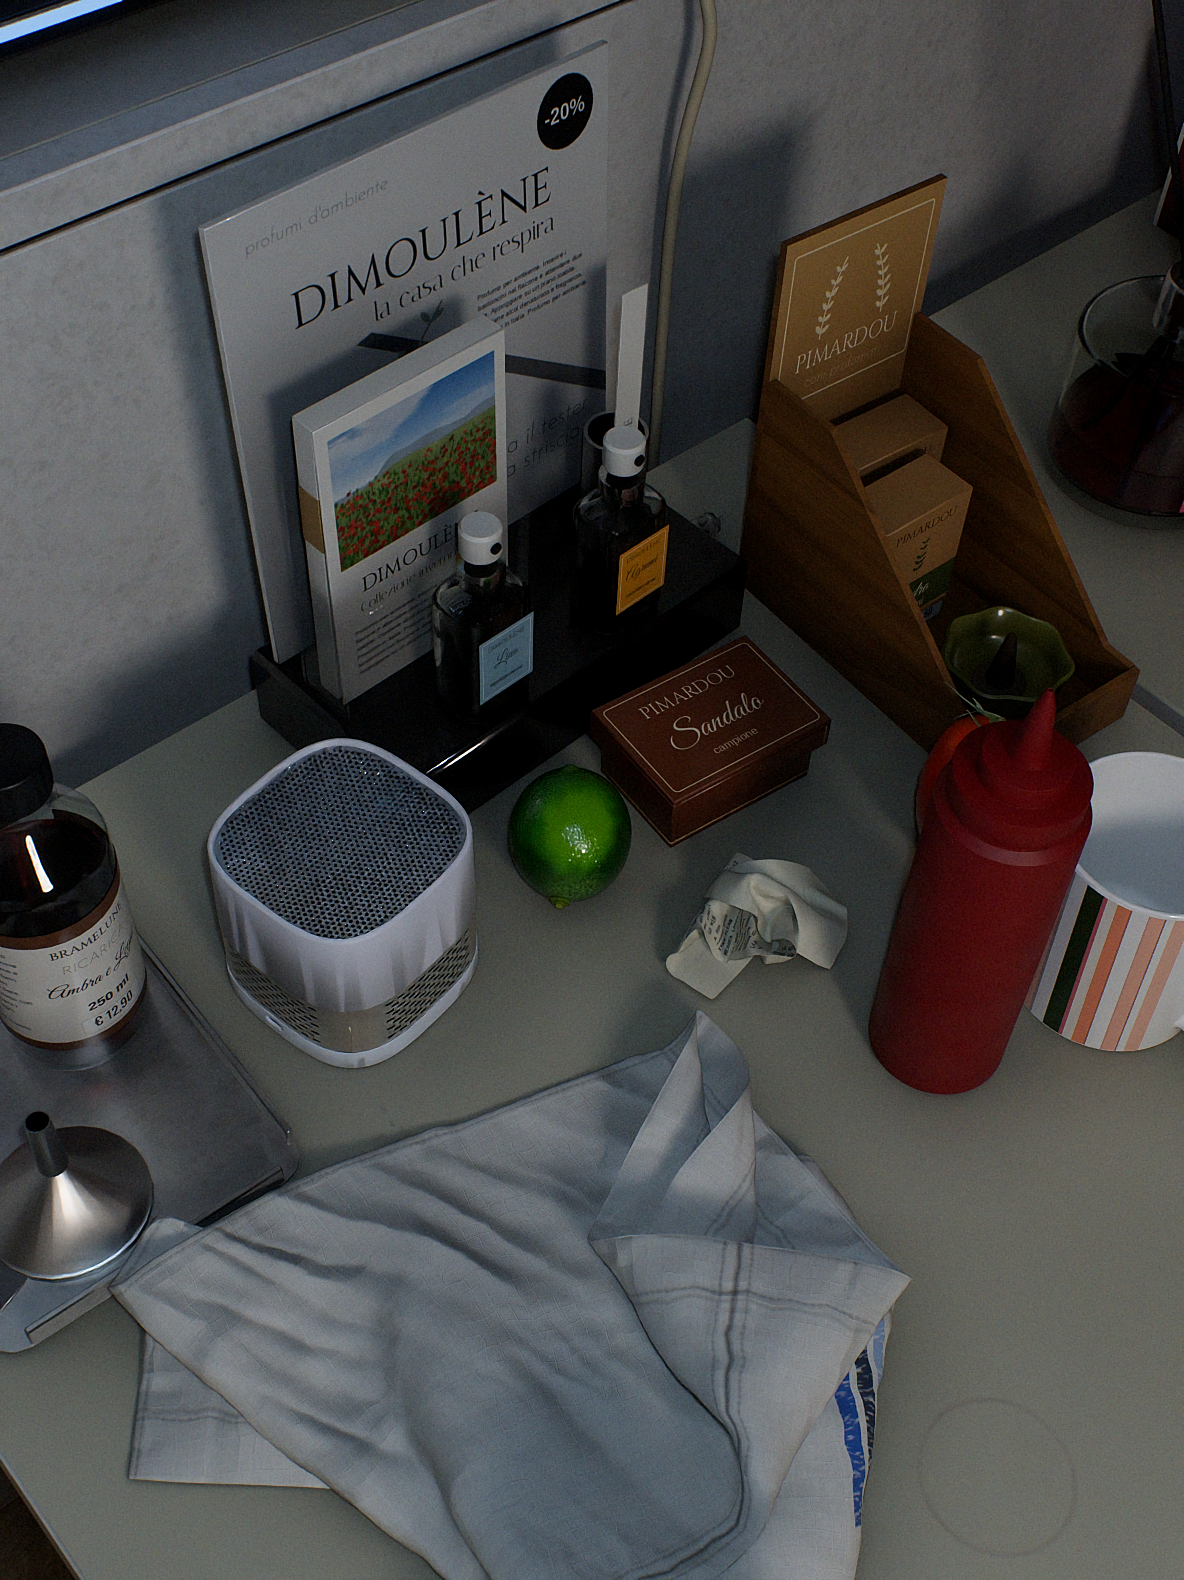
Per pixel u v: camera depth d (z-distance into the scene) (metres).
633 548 0.805
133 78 0.725
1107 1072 0.758
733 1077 0.733
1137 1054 0.764
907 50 0.978
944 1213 0.716
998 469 0.870
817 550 0.863
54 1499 0.636
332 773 0.745
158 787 0.836
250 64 0.735
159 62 0.733
